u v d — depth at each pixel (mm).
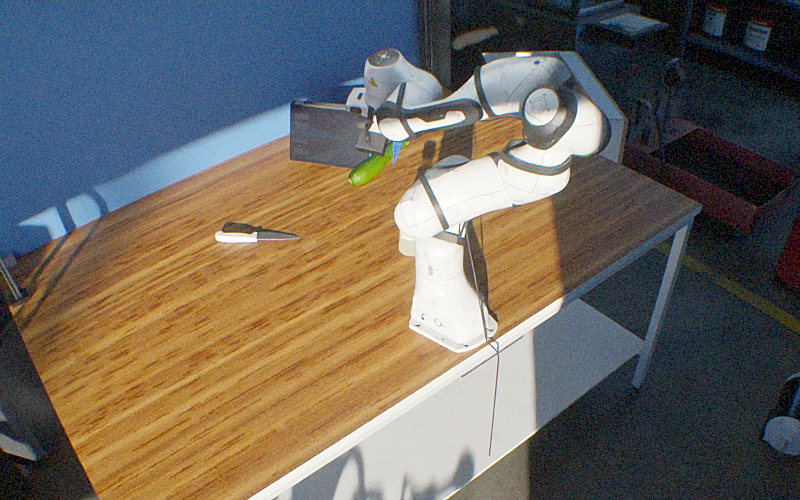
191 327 1622
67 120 1788
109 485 1300
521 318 1563
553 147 1108
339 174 2095
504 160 1171
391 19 2303
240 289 1713
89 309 1708
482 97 1200
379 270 1726
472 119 1239
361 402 1414
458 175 1245
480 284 1660
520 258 1725
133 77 1843
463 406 2211
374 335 1555
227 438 1369
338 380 1463
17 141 1722
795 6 3904
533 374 2290
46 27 1585
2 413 2173
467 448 2090
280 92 2209
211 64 1982
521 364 2327
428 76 1342
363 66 2360
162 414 1427
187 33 1866
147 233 1945
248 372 1499
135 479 1308
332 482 2034
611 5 3307
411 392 1424
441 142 2207
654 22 3149
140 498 1274
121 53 1773
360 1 2175
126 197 2071
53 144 1802
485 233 1813
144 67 1846
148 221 1993
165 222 1979
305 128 2106
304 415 1399
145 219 2004
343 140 2072
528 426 2134
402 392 1426
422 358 1493
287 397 1438
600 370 2281
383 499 1980
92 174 1944
